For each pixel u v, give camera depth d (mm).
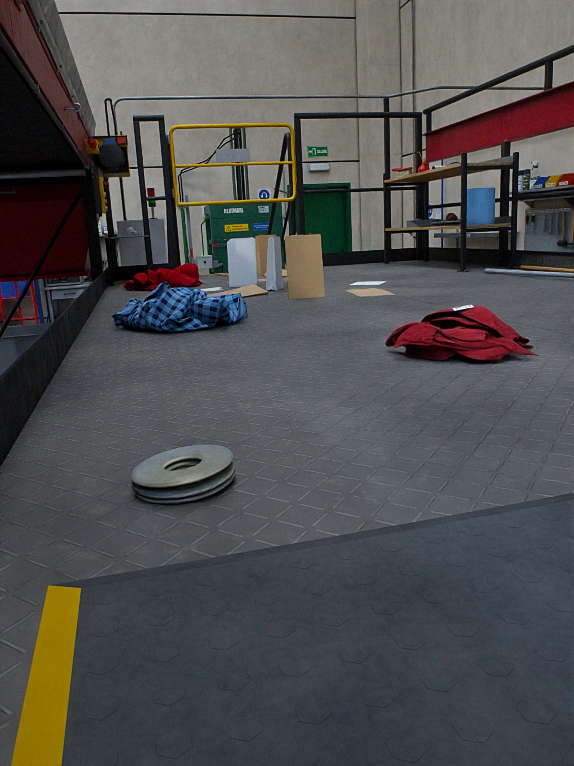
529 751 312
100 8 7978
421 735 327
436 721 336
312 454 785
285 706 354
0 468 792
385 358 1326
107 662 397
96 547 575
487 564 490
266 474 728
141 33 8162
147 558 550
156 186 8655
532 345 1380
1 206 3987
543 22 5626
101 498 684
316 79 8827
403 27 8398
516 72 3404
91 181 3616
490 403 960
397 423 888
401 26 8453
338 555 516
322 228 9505
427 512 610
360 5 8522
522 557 497
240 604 455
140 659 400
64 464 795
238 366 1325
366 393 1057
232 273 3271
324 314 2054
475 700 349
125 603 463
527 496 632
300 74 8760
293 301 2476
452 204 4243
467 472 701
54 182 3575
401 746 320
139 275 3437
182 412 1003
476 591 454
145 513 641
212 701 360
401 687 363
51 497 694
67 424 970
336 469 732
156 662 396
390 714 343
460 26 7005
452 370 1187
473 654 388
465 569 484
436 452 768
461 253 3463
